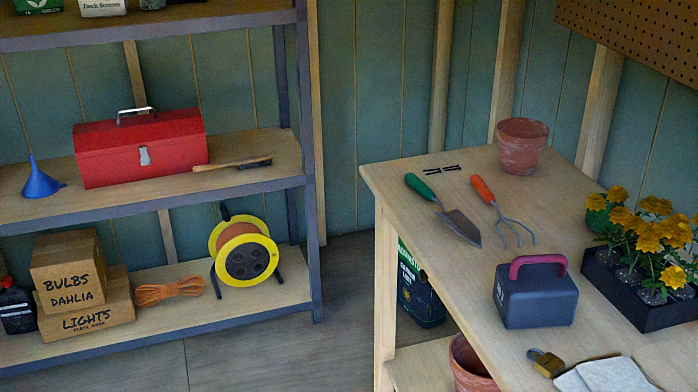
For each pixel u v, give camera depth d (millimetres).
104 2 1751
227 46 2360
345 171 2788
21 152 2328
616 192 1206
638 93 1611
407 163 1699
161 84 2357
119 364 2284
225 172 2116
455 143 2716
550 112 1998
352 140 2721
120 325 2283
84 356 2194
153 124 2052
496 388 1708
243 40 2367
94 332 2254
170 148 2058
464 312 1199
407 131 2782
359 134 2717
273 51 2422
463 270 1306
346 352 2315
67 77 2246
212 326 2297
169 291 2358
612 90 1676
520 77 2132
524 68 2099
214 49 2351
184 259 2766
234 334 2404
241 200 2704
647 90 1579
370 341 2361
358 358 2289
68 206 1951
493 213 1486
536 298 1115
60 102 2281
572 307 1132
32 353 2172
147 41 2266
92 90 2293
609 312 1192
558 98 1945
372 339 2369
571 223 1445
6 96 2216
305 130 2016
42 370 2265
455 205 1518
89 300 2205
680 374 1061
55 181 2044
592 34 1483
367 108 2666
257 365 2269
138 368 2266
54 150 2360
